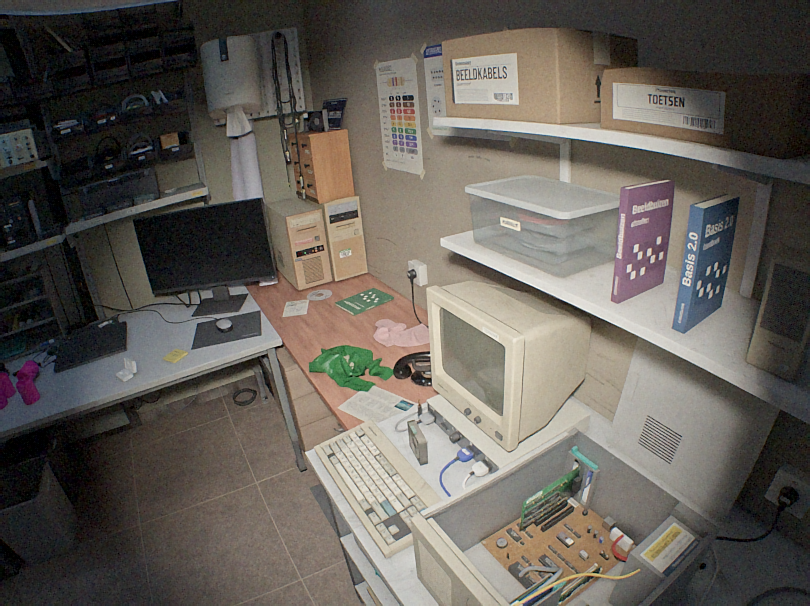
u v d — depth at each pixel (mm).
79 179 1646
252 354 1785
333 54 1973
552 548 839
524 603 604
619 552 805
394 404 1390
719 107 487
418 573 810
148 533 1758
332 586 1551
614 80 614
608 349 1127
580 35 678
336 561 1655
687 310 638
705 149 504
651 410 983
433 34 1328
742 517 815
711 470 846
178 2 1651
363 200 2155
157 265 1936
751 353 555
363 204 2168
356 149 2060
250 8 1992
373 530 918
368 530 920
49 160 1588
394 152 1771
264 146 2323
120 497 1945
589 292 811
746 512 823
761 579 682
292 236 2083
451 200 1543
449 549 678
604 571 772
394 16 1469
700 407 868
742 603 651
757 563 712
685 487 906
